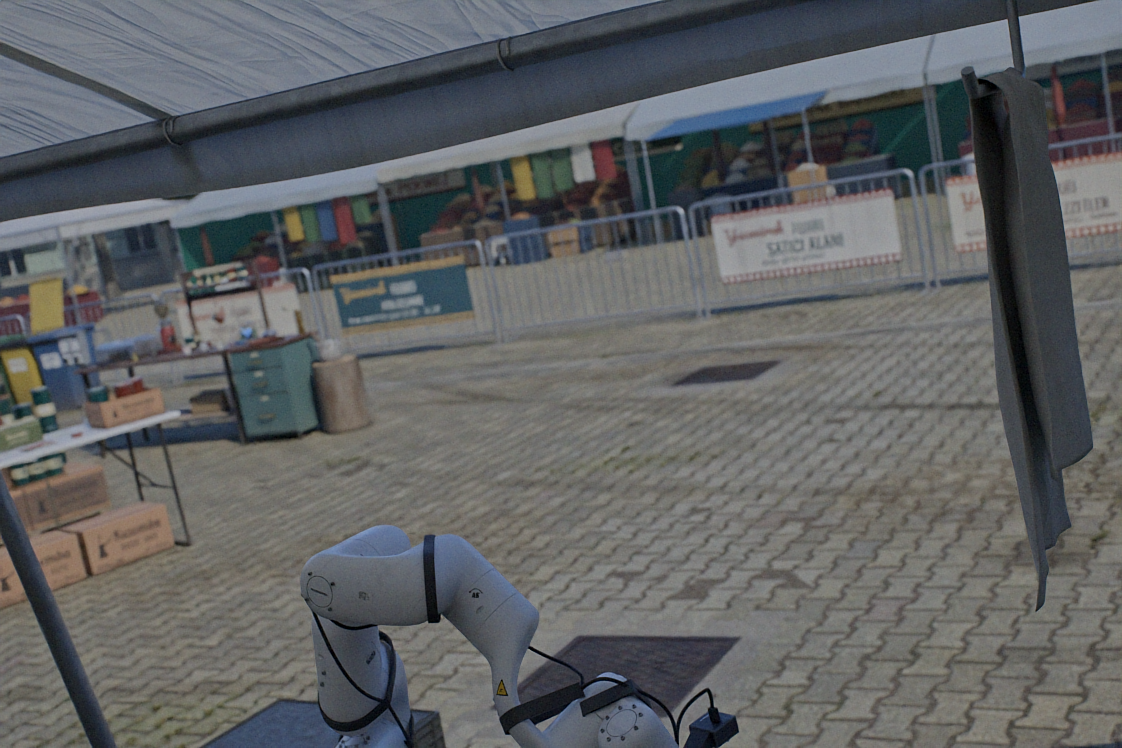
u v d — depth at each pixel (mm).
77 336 12104
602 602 5766
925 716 4166
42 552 7679
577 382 11278
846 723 4221
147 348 12008
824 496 6684
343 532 7789
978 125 1353
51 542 7714
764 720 4347
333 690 1801
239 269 11589
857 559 5691
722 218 13254
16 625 7157
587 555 6474
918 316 11308
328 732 3777
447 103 1883
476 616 1671
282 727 3876
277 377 10985
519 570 6433
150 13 1671
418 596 1631
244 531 8283
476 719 4795
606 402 10180
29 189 2240
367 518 8007
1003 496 6149
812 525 6266
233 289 11784
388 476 9057
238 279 11629
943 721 4112
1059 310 1402
